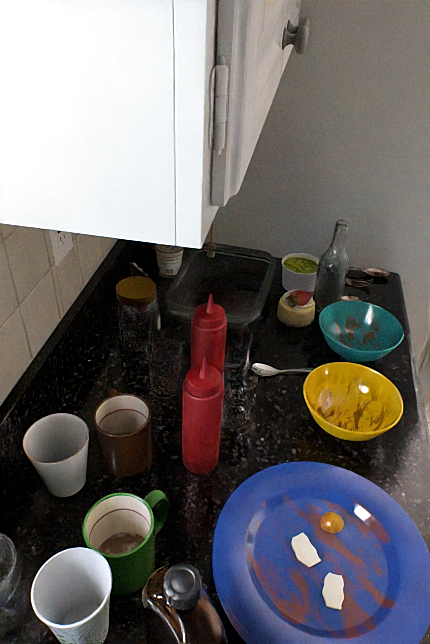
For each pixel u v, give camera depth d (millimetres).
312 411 775
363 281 1178
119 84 310
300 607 579
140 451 721
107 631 577
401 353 990
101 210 365
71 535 671
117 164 341
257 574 606
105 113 322
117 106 318
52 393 834
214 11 296
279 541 640
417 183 1097
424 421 857
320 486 695
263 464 772
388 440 819
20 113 332
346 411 843
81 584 578
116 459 717
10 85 322
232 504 663
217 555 608
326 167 1112
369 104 1020
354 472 768
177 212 355
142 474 750
